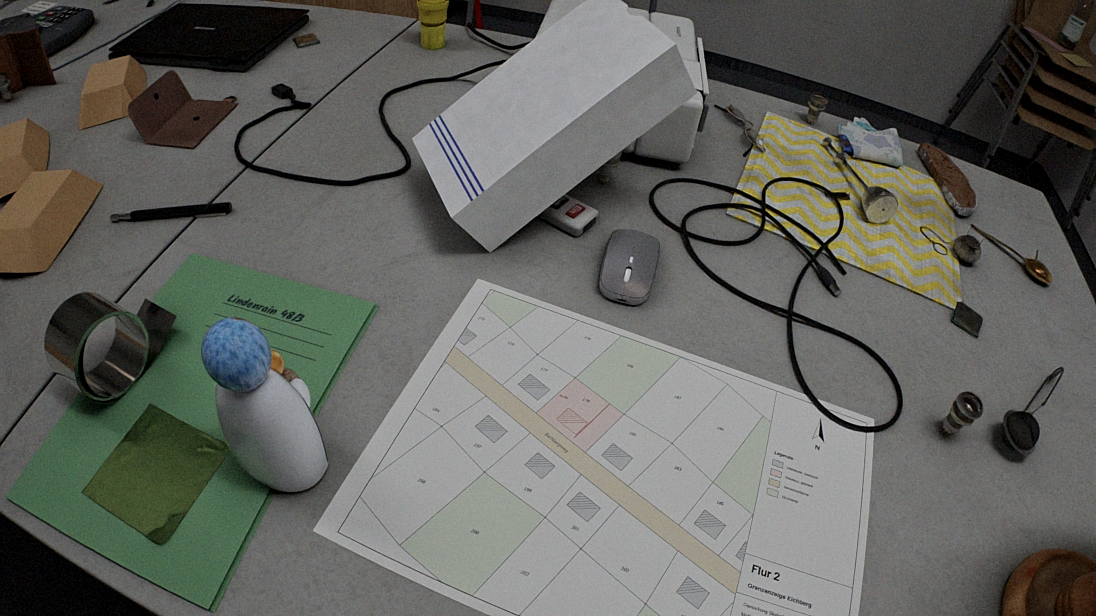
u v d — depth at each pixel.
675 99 0.610
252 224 0.655
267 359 0.372
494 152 0.610
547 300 0.621
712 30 2.650
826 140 0.880
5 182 0.638
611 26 0.602
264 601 0.398
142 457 0.452
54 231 0.592
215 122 0.783
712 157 0.831
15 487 0.411
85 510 0.413
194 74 0.883
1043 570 0.430
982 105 2.451
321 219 0.670
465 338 0.578
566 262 0.660
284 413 0.397
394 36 1.005
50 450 0.440
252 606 0.394
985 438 0.554
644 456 0.513
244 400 0.381
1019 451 0.523
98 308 0.446
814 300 0.662
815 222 0.754
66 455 0.440
